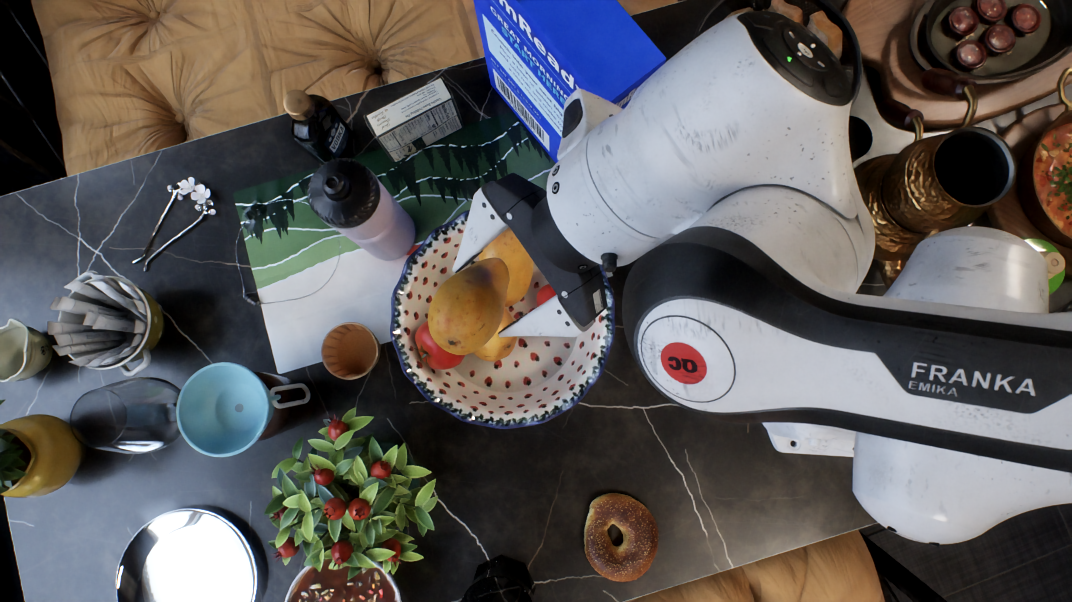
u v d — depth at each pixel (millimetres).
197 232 888
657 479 847
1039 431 257
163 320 844
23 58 1700
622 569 806
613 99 581
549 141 840
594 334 807
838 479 846
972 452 278
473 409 779
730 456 850
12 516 847
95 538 843
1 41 1706
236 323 873
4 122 1644
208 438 698
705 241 308
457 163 895
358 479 669
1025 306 481
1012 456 269
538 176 891
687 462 849
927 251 529
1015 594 1534
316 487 683
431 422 857
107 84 1180
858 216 363
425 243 796
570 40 587
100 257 885
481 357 814
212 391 713
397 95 908
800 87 317
